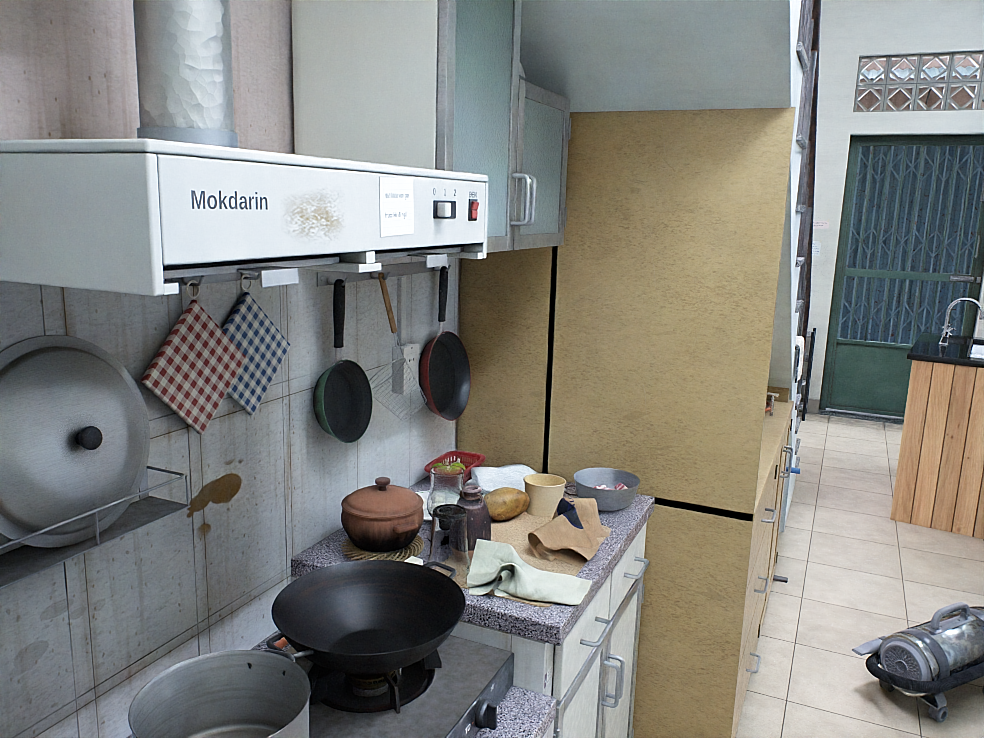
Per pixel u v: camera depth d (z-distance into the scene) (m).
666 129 1.997
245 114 1.461
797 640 3.037
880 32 5.844
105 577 1.272
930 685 2.482
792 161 2.081
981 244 5.959
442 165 1.449
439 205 1.174
